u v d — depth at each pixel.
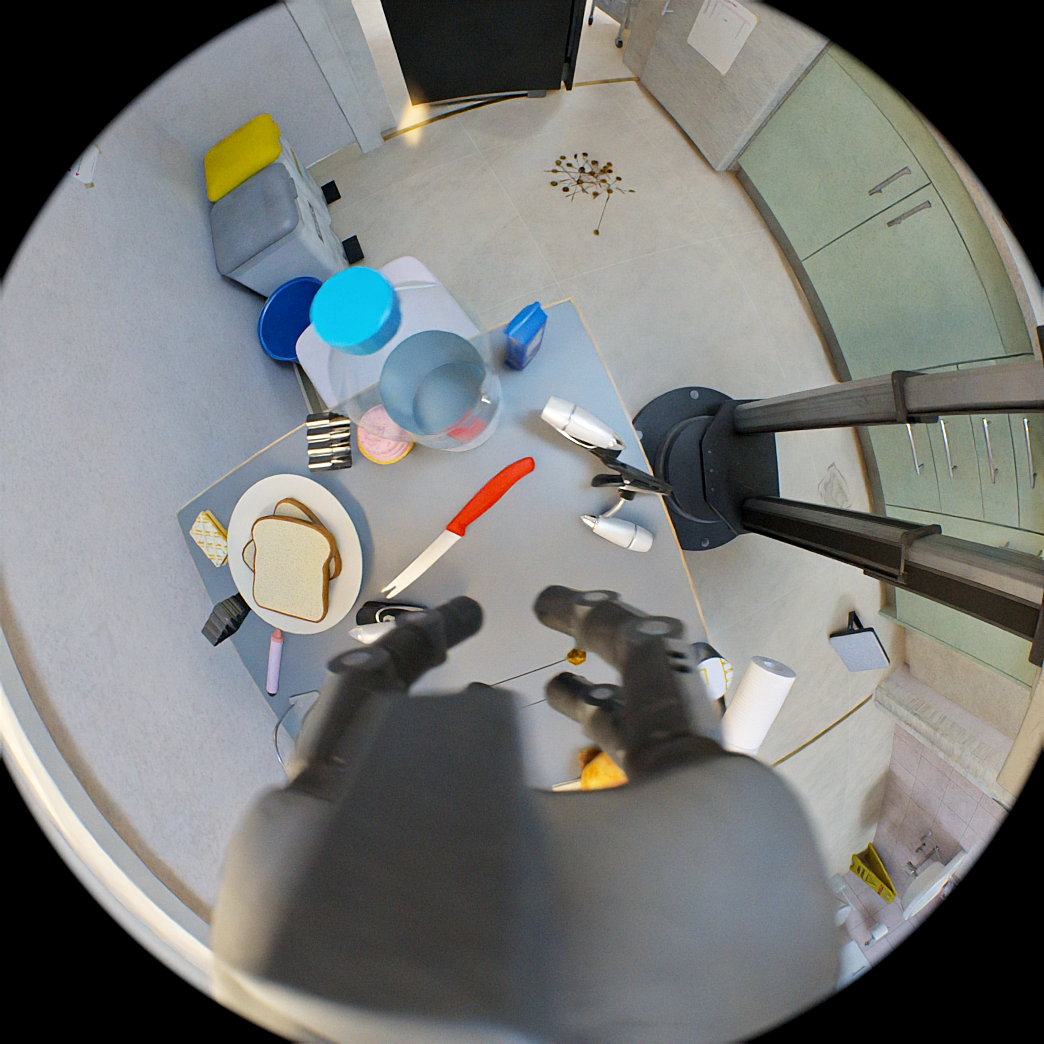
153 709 0.308
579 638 0.133
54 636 0.211
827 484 1.210
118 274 0.384
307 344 0.711
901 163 0.403
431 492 0.452
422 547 0.460
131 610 0.336
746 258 1.108
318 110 0.736
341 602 0.451
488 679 0.481
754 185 1.005
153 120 0.383
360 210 1.075
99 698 0.240
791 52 0.374
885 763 1.413
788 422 0.780
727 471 1.045
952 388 0.334
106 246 0.342
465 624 0.145
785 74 0.458
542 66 0.821
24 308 0.189
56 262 0.232
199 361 0.618
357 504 0.453
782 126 0.659
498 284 1.124
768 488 1.052
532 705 0.487
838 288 0.901
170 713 0.330
